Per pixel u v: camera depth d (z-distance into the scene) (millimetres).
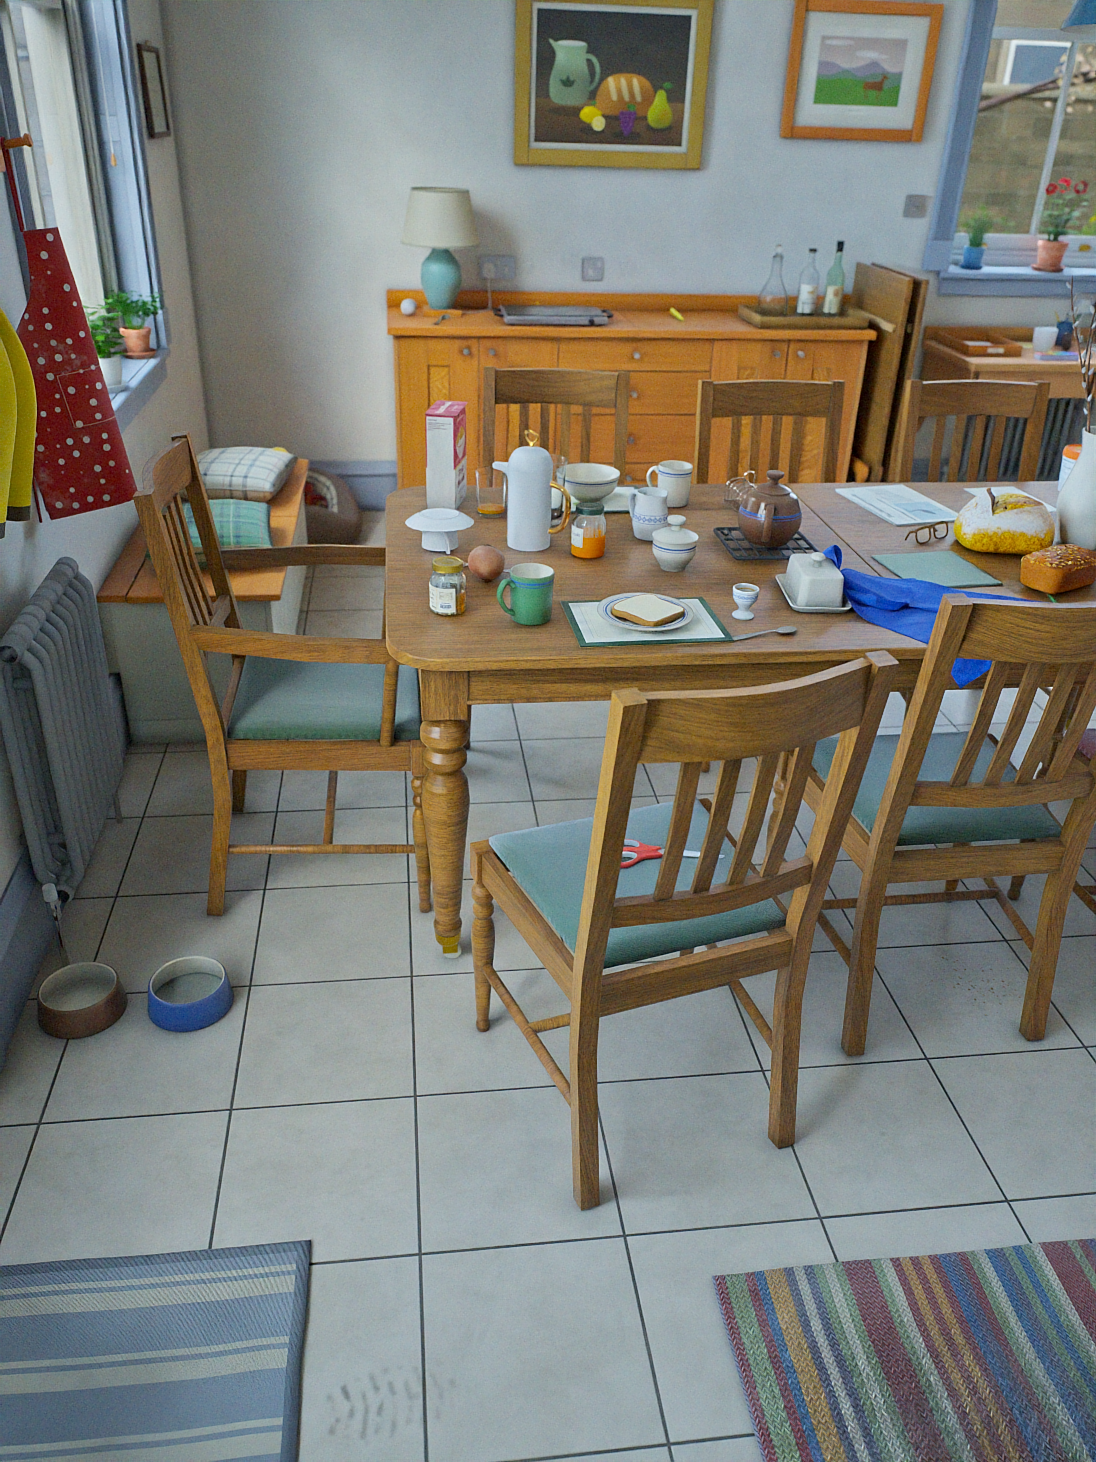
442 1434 1573
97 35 3450
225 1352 1661
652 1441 1574
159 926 2515
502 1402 1615
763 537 2456
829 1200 1933
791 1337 1707
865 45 4471
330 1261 1804
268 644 2216
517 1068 2176
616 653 2041
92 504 2542
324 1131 2029
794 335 4500
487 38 4313
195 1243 1823
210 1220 1861
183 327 4385
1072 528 2594
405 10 4237
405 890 2657
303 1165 1963
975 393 3278
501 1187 1936
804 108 4552
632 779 1494
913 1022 2322
